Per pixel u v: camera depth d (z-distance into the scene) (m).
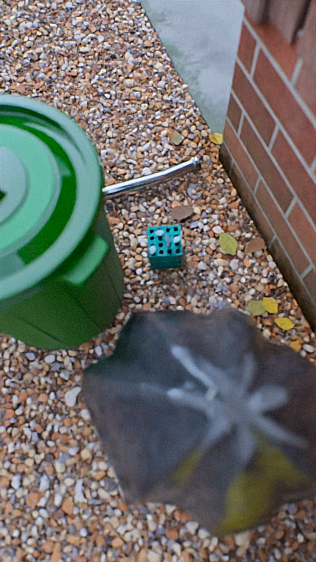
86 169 0.481
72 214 0.477
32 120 0.533
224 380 0.339
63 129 0.513
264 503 0.406
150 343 0.463
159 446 0.411
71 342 0.745
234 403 0.332
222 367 0.418
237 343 0.436
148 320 0.484
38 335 0.640
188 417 0.390
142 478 0.420
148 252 0.808
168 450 0.400
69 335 0.697
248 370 0.342
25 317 0.532
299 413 0.427
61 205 0.471
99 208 0.468
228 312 0.527
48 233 0.459
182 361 0.419
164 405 0.405
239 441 0.321
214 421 0.327
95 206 0.461
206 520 0.447
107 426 0.487
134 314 0.559
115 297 0.750
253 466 0.389
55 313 0.568
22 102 0.522
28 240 0.449
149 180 0.919
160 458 0.406
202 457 0.397
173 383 0.418
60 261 0.435
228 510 0.402
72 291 0.543
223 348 0.443
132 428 0.434
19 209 0.461
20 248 0.446
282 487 0.438
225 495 0.393
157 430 0.415
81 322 0.668
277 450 0.388
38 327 0.592
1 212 0.456
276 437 0.322
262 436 0.378
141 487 0.418
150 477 0.410
